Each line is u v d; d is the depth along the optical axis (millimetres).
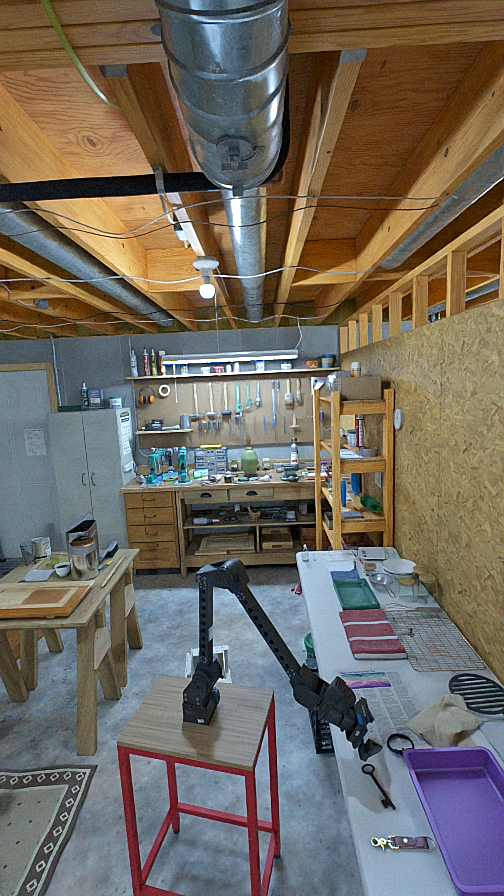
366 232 2116
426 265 1988
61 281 2209
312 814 1760
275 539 4235
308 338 4195
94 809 1824
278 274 2956
